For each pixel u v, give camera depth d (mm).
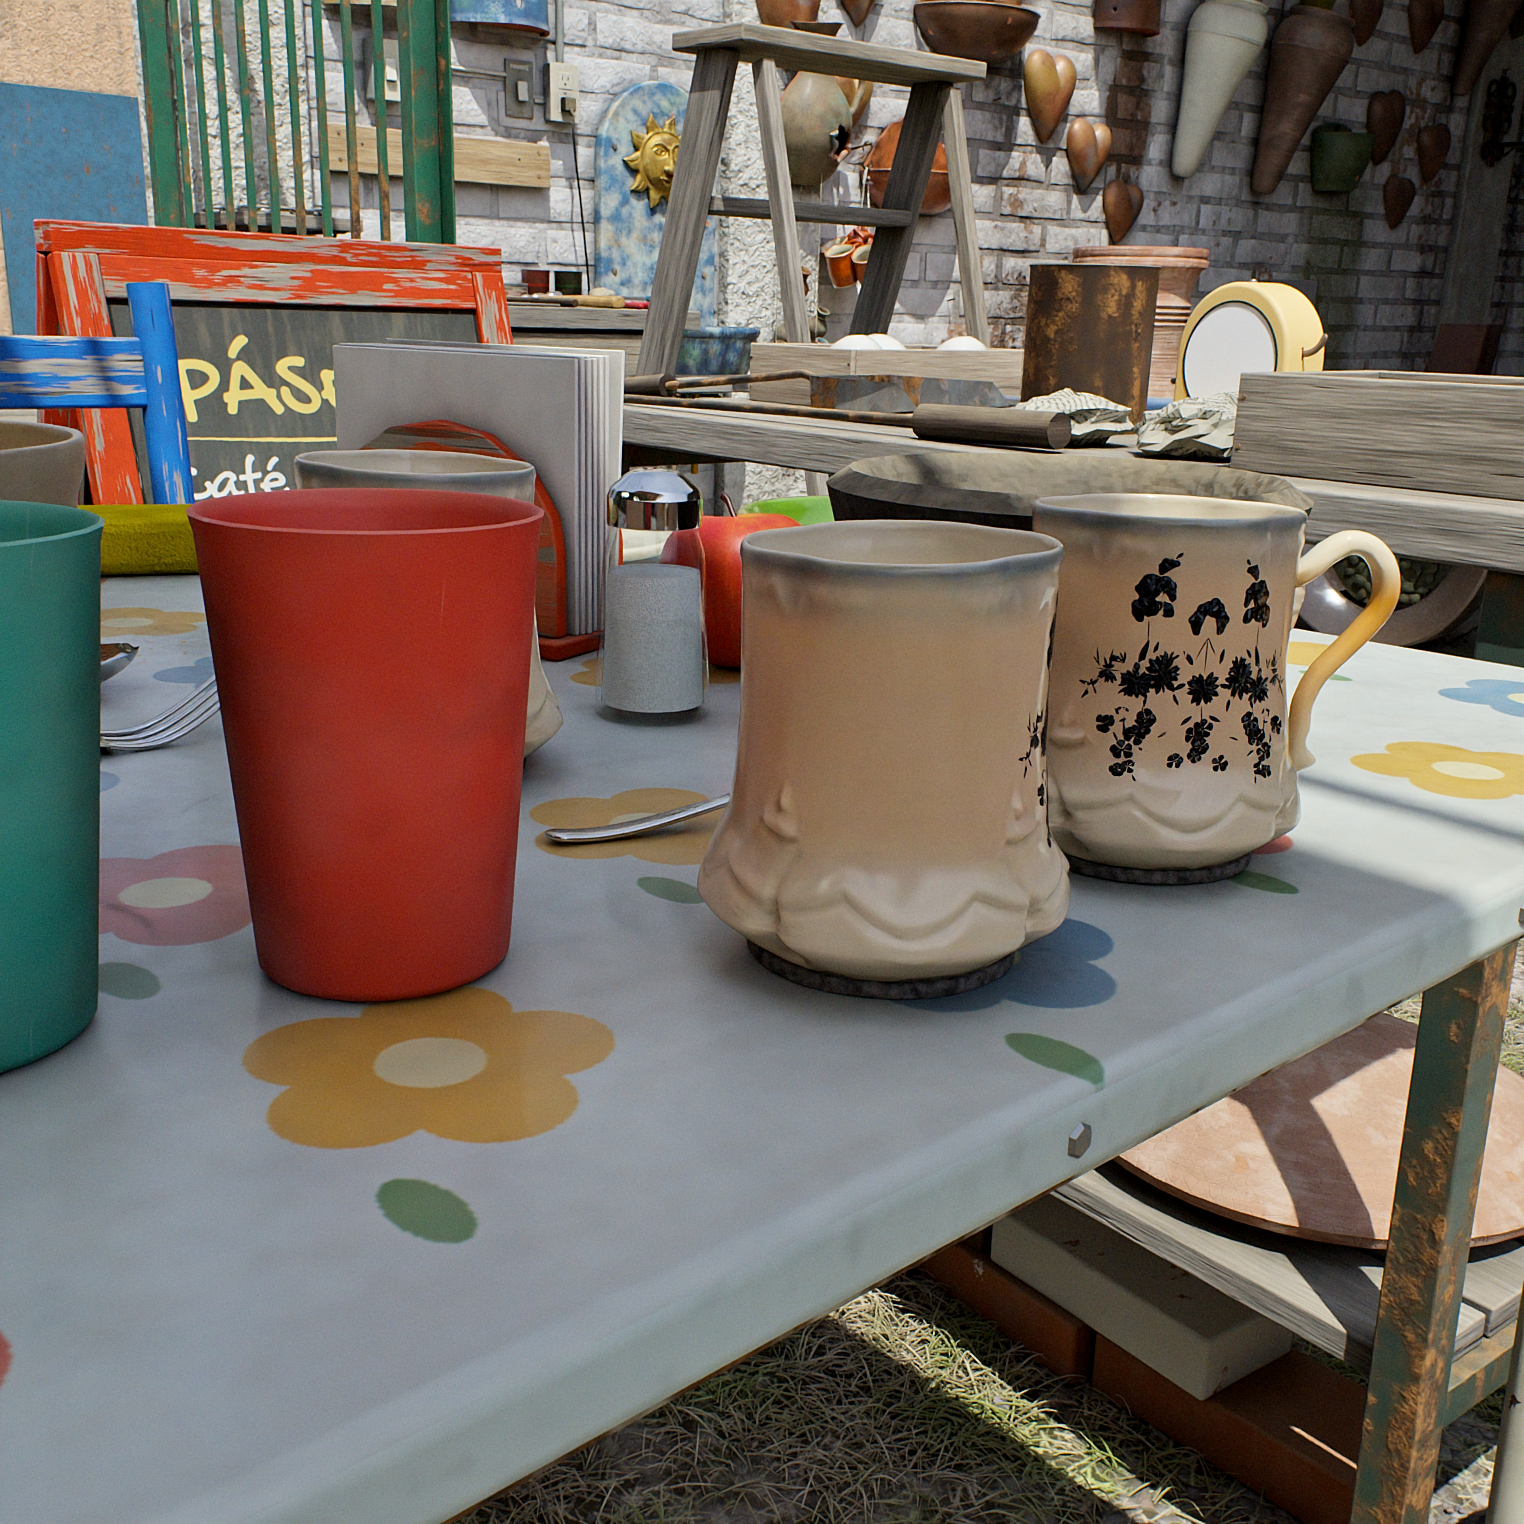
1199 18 4773
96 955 326
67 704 299
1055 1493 1263
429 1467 221
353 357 699
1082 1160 320
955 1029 339
